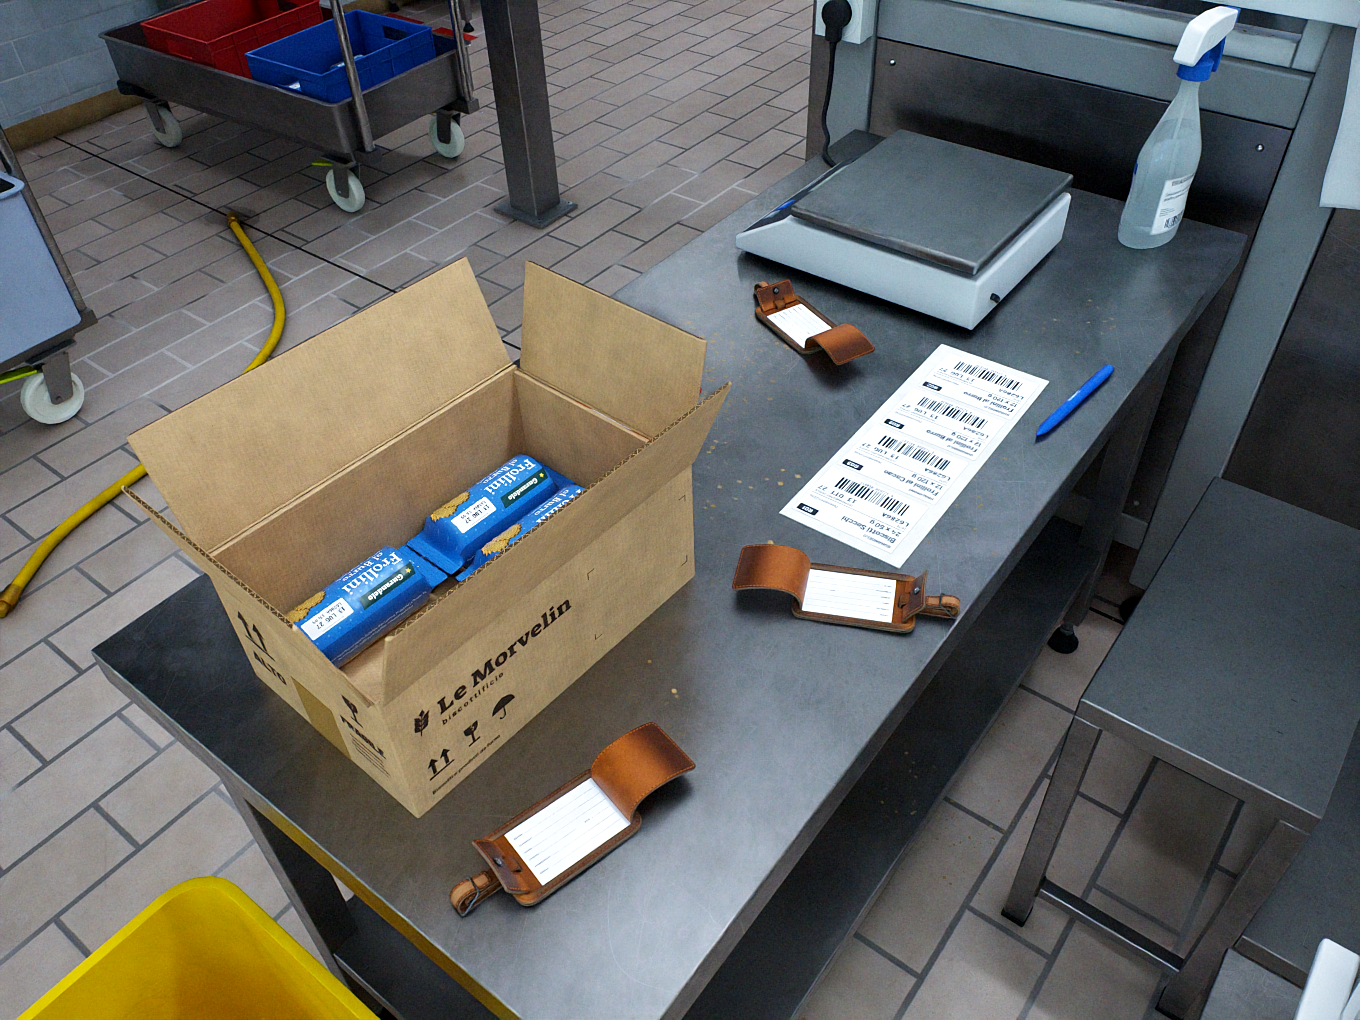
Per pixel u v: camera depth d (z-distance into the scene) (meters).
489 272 2.742
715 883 0.705
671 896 0.699
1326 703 1.120
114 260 2.842
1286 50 1.230
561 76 3.688
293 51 2.988
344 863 0.723
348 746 0.766
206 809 1.614
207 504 0.755
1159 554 1.704
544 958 0.672
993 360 1.125
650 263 2.752
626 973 0.663
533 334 0.893
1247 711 1.116
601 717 0.805
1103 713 1.124
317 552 0.833
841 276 1.218
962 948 1.427
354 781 0.770
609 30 4.004
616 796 0.739
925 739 1.386
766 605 0.883
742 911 0.693
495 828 0.739
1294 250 1.326
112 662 0.858
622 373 0.841
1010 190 1.214
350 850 0.730
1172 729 1.102
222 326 2.592
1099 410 1.058
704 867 0.714
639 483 0.741
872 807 1.315
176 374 2.449
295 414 0.792
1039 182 1.227
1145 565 1.733
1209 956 1.238
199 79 2.978
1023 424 1.046
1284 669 1.154
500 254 2.808
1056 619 1.528
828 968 1.186
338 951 1.202
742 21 4.035
